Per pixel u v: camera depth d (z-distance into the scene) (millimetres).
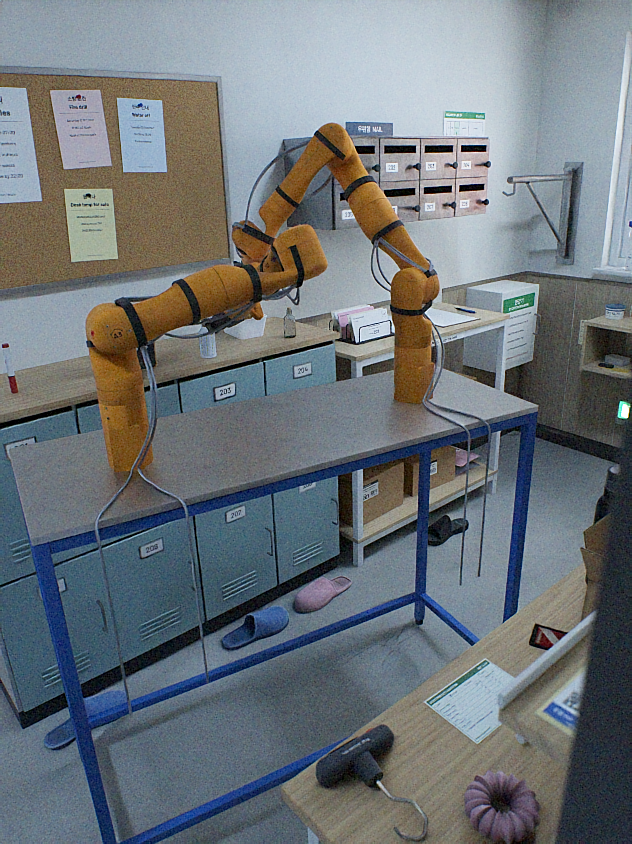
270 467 1321
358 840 797
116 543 1901
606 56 2933
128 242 2051
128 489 1248
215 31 2063
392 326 2666
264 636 2238
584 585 1263
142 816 1624
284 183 1641
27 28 1721
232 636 2232
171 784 1710
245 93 2190
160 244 2123
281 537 2334
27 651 1803
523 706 533
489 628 2253
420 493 2097
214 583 2186
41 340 1970
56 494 1237
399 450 1428
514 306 3181
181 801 1662
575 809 227
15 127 1755
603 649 201
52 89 1790
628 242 3174
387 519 2712
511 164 3217
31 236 1859
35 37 1739
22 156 1786
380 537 2664
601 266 3221
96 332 1200
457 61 2792
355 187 1607
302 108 2351
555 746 496
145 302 1232
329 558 2535
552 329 3517
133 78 1925
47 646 1840
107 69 1883
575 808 227
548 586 2463
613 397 3348
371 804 843
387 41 2519
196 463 1349
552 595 1238
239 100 2182
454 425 1498
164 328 1259
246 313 1780
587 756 216
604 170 3082
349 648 2184
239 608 2334
